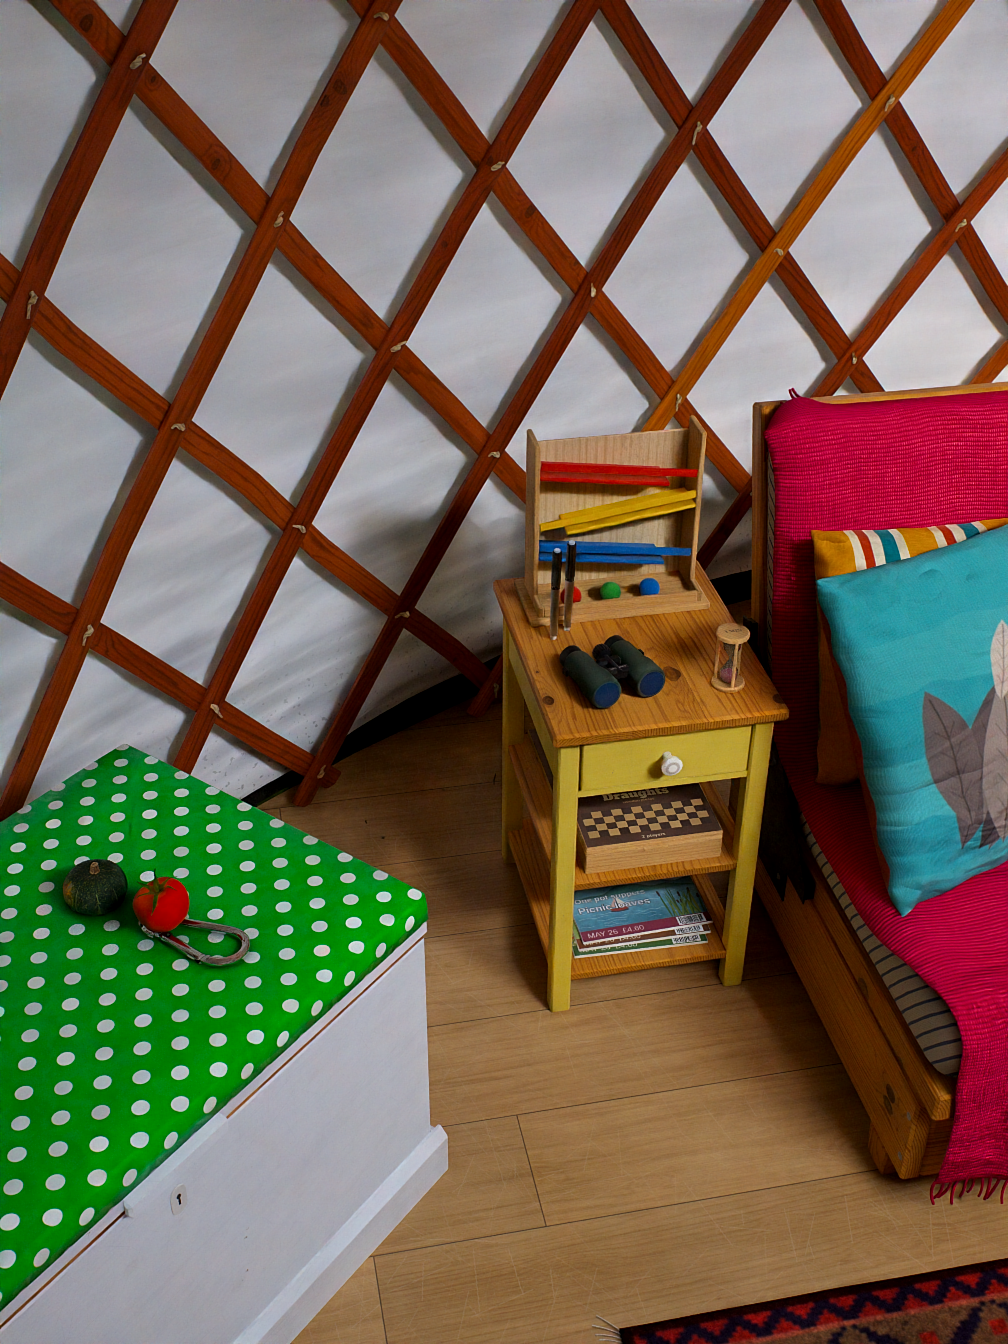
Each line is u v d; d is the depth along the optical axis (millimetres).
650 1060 2309
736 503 3153
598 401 2902
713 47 2657
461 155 2475
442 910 2575
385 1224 2040
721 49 2667
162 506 2351
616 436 2256
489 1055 2316
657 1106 2238
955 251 3118
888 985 2051
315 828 2748
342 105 2228
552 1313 1964
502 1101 2244
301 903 1843
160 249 2169
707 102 2642
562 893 2252
